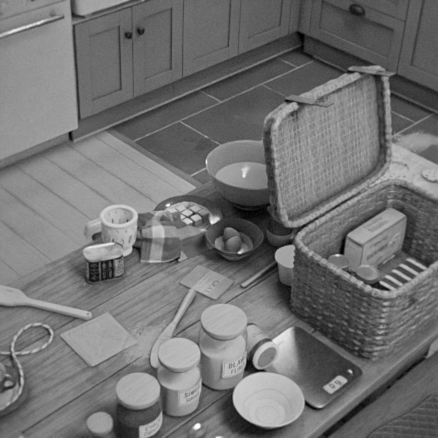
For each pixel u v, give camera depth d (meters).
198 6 4.437
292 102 2.103
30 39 3.803
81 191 4.001
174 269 2.418
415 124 4.599
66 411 2.008
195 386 1.968
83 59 4.050
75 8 3.909
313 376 2.099
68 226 3.792
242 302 2.323
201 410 2.028
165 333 2.202
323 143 2.251
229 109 4.647
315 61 5.128
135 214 2.414
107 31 4.088
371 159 2.408
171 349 1.957
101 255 2.325
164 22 4.320
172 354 1.945
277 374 2.032
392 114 4.673
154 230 2.426
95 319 2.243
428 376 2.556
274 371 2.106
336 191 2.335
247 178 2.736
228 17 4.632
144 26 4.238
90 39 4.037
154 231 2.427
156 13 4.255
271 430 1.988
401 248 2.507
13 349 2.142
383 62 4.742
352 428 2.392
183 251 2.478
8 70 3.794
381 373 2.141
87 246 2.483
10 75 3.813
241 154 2.732
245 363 2.077
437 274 2.159
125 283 2.365
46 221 3.814
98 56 4.117
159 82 4.471
